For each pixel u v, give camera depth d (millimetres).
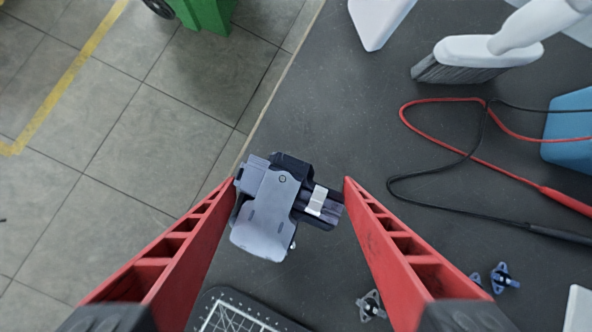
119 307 55
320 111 228
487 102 240
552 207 240
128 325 51
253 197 138
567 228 239
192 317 191
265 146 218
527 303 225
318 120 226
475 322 52
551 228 227
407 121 236
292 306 203
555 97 257
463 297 64
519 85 254
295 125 223
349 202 130
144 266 69
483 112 246
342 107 230
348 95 233
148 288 73
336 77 234
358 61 238
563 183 245
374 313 200
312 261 209
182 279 73
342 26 241
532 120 251
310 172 141
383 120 233
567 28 410
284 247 119
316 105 228
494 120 246
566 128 229
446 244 224
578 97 229
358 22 232
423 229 223
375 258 91
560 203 242
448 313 54
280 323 197
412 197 226
